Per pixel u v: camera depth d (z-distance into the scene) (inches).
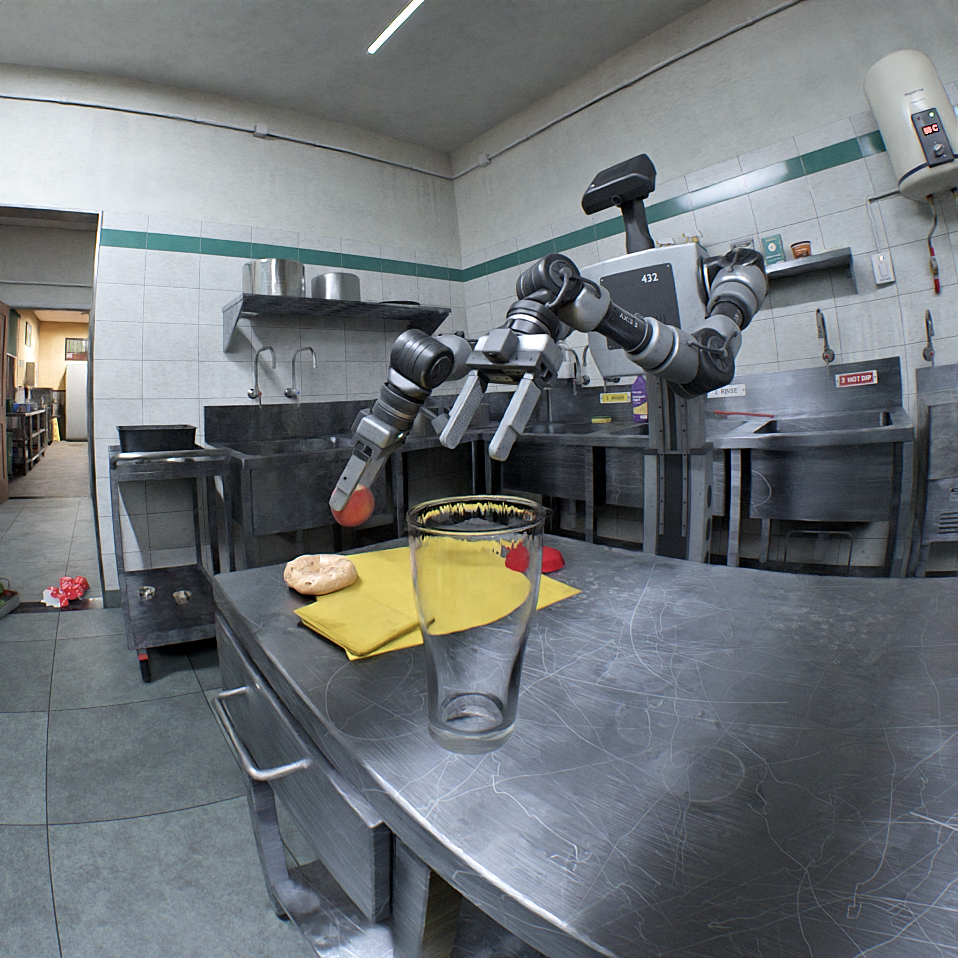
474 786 7.58
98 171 88.69
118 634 66.46
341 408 107.79
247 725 16.51
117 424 84.08
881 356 43.90
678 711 8.35
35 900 13.09
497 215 123.31
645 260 34.34
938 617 5.27
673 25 73.95
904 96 29.69
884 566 36.38
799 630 9.46
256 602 19.24
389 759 8.94
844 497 35.52
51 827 22.74
